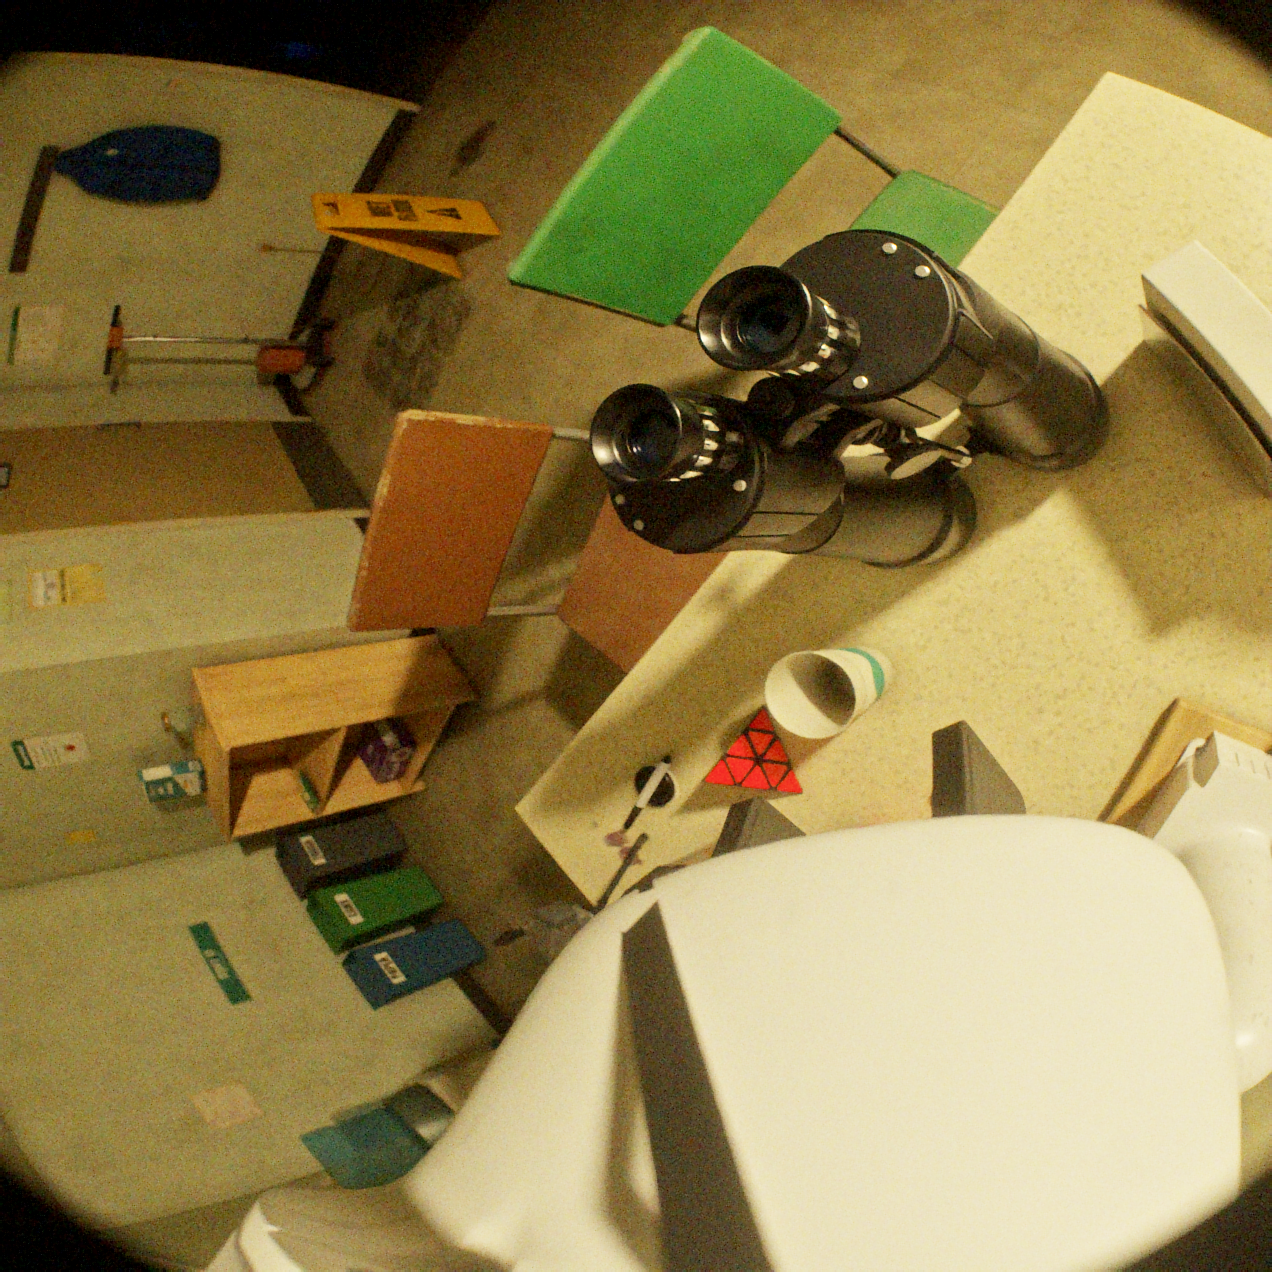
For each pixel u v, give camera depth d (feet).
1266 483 0.898
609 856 2.605
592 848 2.670
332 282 9.281
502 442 2.865
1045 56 2.263
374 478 8.566
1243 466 1.008
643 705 2.346
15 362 6.640
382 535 2.850
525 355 6.169
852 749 1.821
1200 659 1.147
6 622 4.548
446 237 6.907
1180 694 1.187
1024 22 2.188
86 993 5.800
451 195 6.774
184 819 7.913
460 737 7.938
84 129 4.321
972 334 0.618
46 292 6.146
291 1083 6.387
